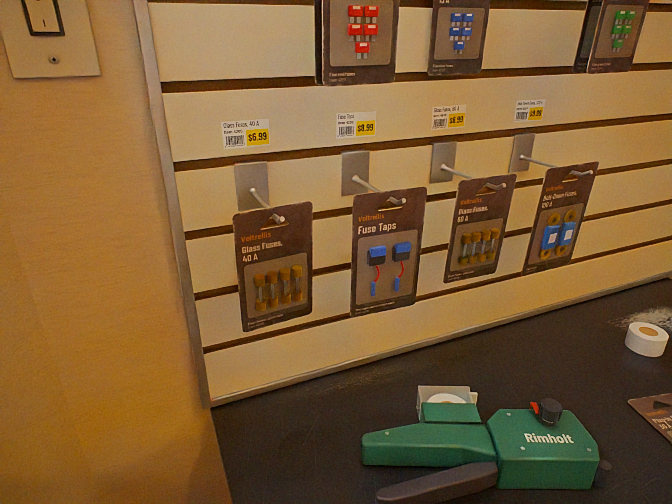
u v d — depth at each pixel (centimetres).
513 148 62.3
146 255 50.6
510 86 58.6
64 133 43.1
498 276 71.4
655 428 55.9
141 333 53.9
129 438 58.8
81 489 57.5
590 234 76.3
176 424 60.8
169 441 61.4
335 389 62.8
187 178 47.3
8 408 46.9
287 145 50.1
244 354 58.4
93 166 45.1
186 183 47.4
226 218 50.5
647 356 68.7
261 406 60.0
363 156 53.8
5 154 41.9
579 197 59.1
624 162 72.7
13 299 45.7
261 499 47.8
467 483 45.9
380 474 50.4
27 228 45.0
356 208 46.5
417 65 52.4
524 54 57.5
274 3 45.4
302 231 45.4
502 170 63.4
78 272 48.4
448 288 68.2
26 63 39.4
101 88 42.9
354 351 65.7
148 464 61.5
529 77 59.2
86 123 43.5
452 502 47.3
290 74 47.3
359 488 48.9
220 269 52.6
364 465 51.5
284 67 46.8
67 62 40.5
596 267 80.4
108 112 43.9
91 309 50.5
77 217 46.4
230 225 52.5
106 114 43.9
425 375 65.2
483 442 49.3
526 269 61.1
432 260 64.8
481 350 70.3
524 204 67.6
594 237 77.0
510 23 55.0
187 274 51.0
